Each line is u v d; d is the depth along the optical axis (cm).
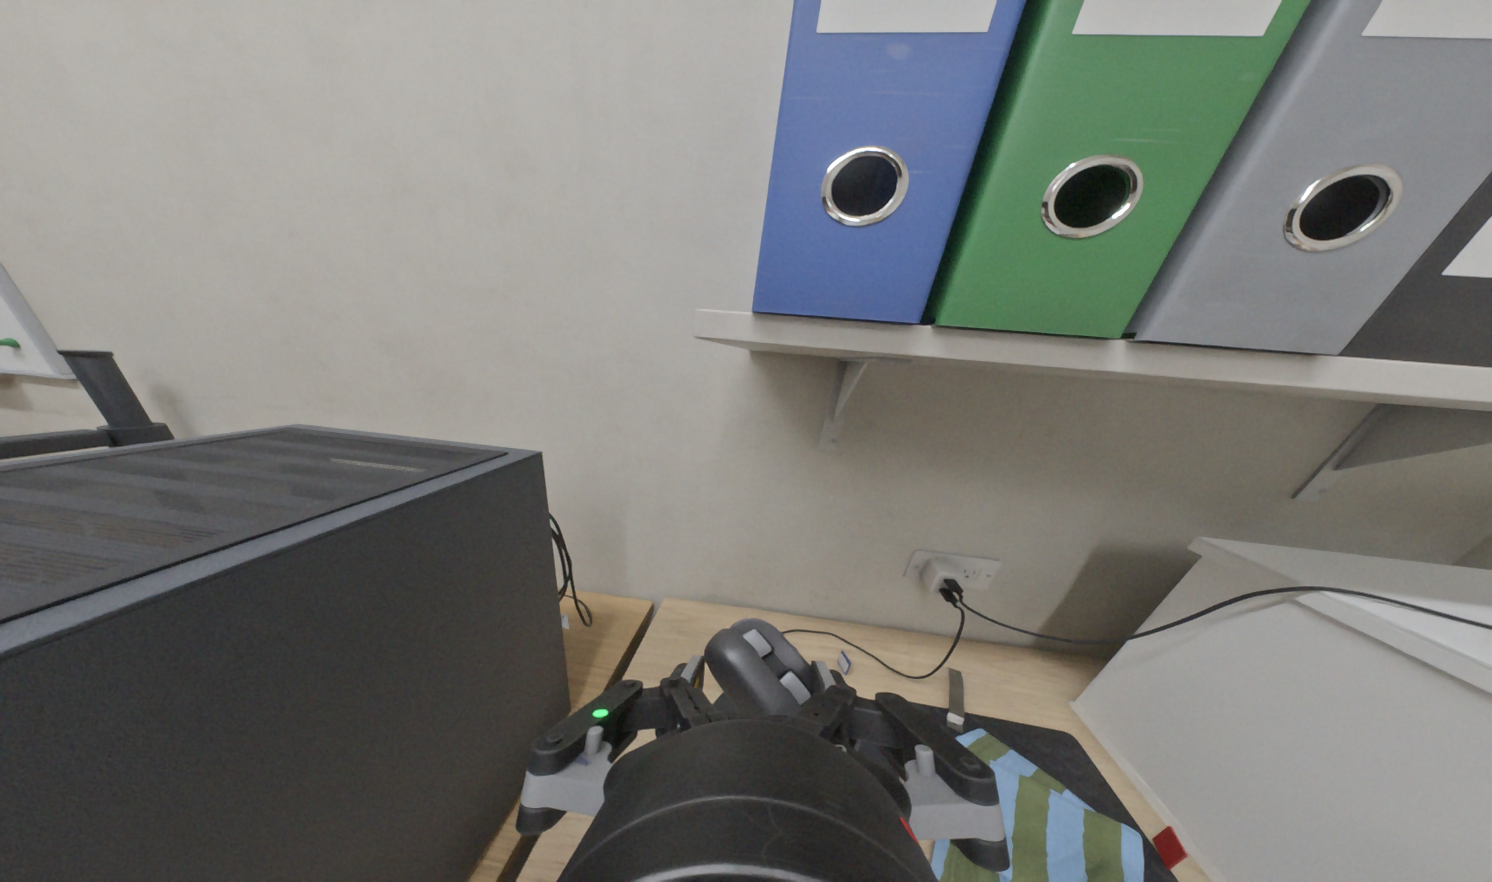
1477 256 14.6
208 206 44.6
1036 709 46.2
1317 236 16.3
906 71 13.1
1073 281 15.2
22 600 9.8
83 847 10.2
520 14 33.8
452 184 40.4
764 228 15.8
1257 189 13.3
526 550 27.6
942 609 56.9
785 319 17.8
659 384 47.1
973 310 16.0
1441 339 15.8
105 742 10.2
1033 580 52.7
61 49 39.5
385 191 41.5
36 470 17.3
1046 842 31.8
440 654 21.4
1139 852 30.7
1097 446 43.7
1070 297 15.4
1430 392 15.9
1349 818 25.2
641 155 37.2
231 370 54.3
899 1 12.4
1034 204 14.3
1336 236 15.7
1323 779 26.6
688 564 59.3
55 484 16.2
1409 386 15.9
